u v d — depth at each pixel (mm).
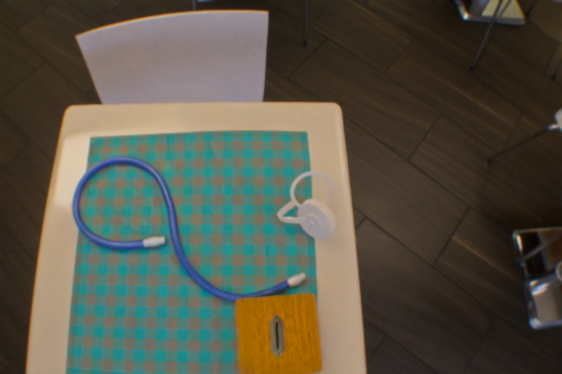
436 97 1891
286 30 2006
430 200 1683
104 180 821
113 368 682
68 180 818
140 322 717
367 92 1880
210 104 903
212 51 1059
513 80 1966
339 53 1963
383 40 2013
